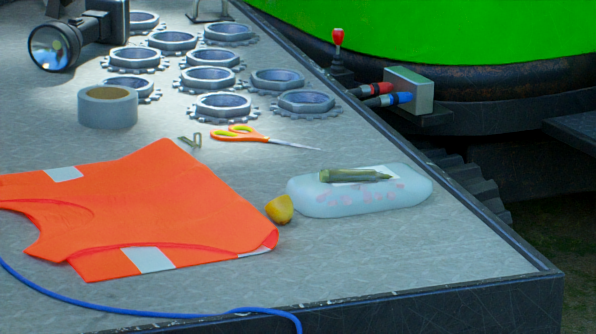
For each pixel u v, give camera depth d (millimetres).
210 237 2253
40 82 2895
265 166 2572
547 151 4676
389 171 2474
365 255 2263
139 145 2621
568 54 4356
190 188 2394
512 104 4304
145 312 2025
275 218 2332
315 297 2119
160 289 2108
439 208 2454
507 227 2368
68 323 1995
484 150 4561
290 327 2056
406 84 4059
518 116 4328
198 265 2189
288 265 2211
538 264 2258
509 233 2346
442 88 4224
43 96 2822
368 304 2097
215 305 2074
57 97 2822
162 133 2685
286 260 2226
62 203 2342
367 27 4207
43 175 2450
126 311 2026
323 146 2682
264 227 2253
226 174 2525
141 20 3316
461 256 2285
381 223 2380
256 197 2442
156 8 3434
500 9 4182
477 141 4569
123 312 2026
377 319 2111
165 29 3285
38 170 2482
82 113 2686
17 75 2924
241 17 3416
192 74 2965
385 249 2288
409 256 2271
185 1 3507
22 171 2473
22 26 3228
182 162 2474
